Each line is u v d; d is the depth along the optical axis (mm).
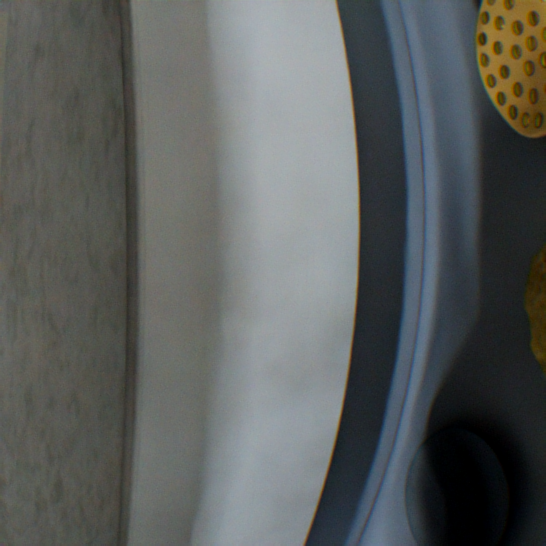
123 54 234
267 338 162
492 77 126
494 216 147
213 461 153
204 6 188
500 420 101
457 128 183
